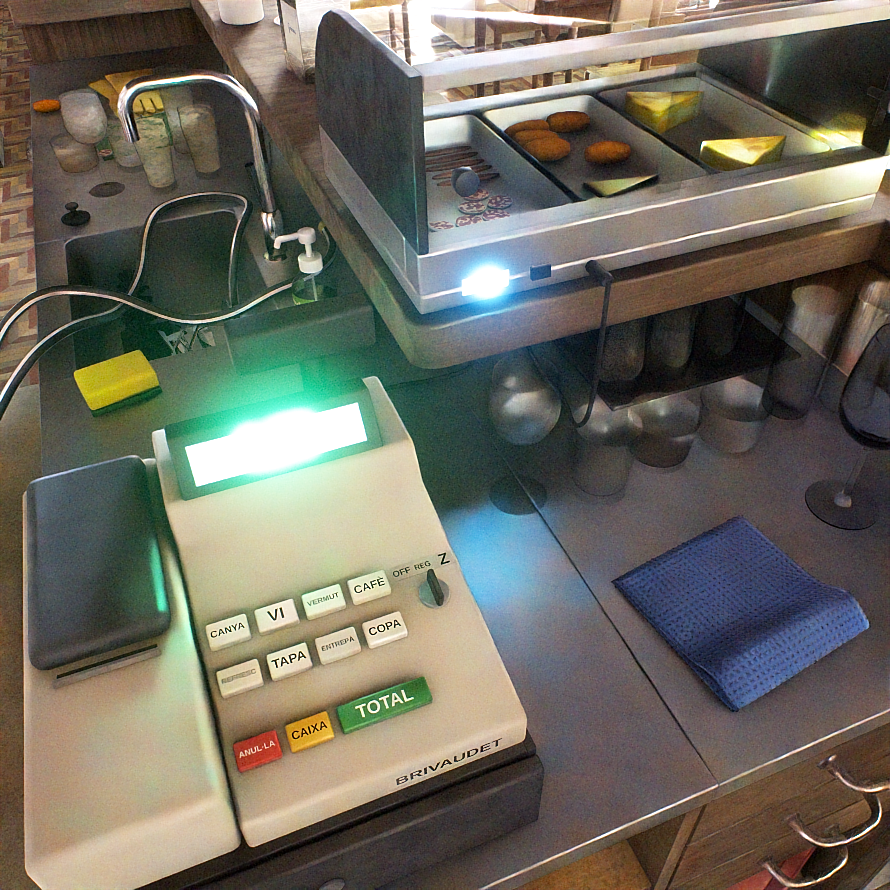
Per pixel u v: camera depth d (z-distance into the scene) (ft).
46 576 1.919
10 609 6.183
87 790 1.610
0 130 13.018
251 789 1.740
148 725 1.711
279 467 2.127
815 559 2.714
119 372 3.374
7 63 16.114
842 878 3.987
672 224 2.773
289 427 2.124
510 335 2.766
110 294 4.038
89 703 1.753
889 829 3.548
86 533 2.018
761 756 2.211
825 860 4.084
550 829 2.078
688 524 2.842
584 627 2.532
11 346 8.794
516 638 2.508
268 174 3.980
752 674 2.327
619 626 2.533
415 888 1.981
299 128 3.906
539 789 1.938
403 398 3.396
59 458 3.163
